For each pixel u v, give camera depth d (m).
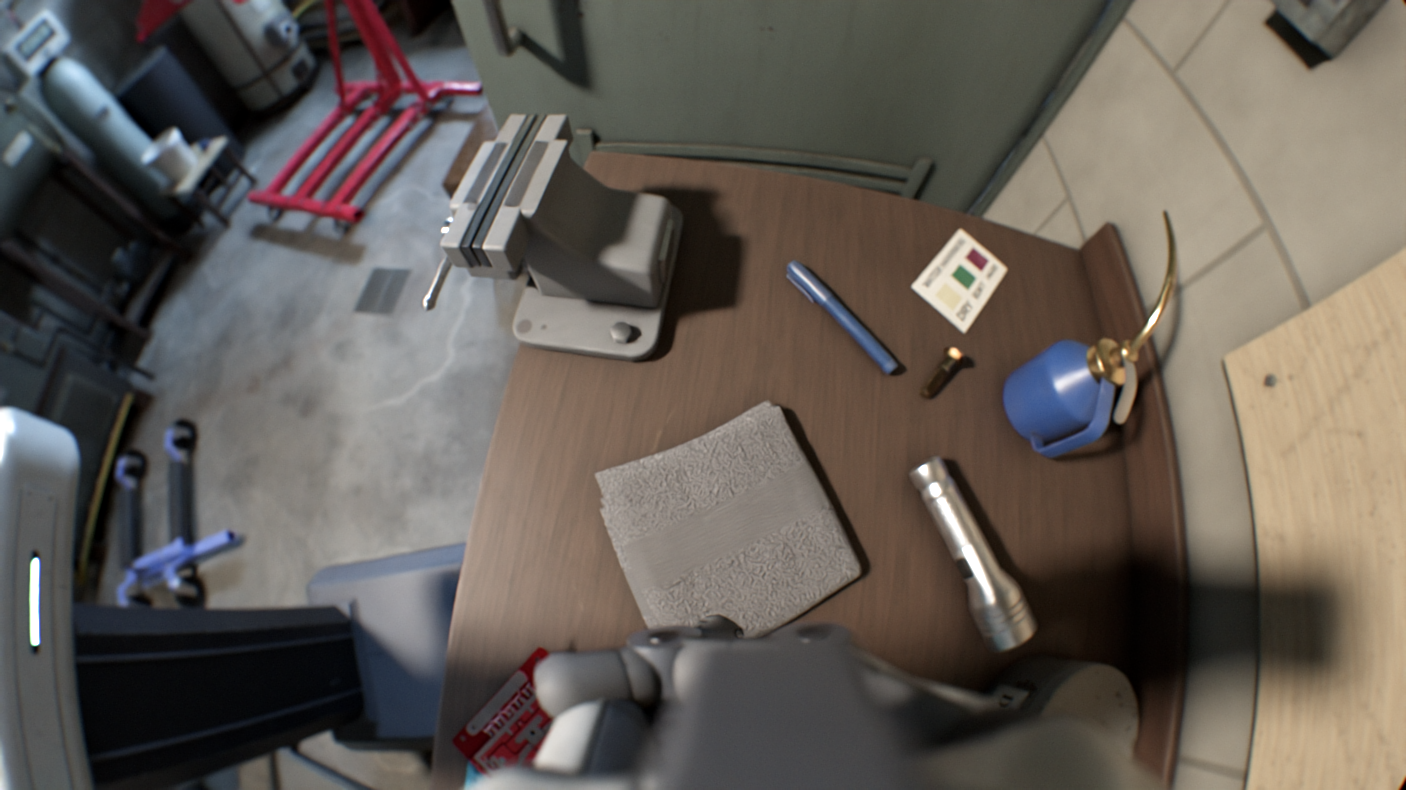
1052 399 0.318
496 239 0.279
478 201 0.291
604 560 0.329
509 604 0.313
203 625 0.443
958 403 0.383
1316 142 0.147
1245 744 0.154
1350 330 0.134
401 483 1.209
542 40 0.517
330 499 1.175
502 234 0.280
